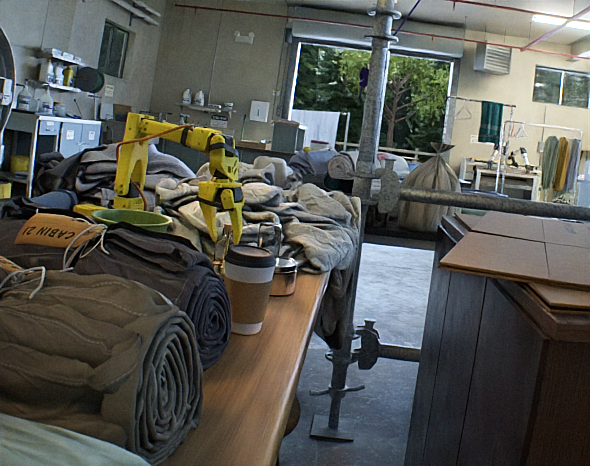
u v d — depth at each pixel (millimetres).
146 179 1283
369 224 1903
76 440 211
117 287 342
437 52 9116
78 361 302
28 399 299
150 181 1279
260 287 636
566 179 7288
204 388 477
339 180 2188
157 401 328
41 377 300
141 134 887
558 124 9489
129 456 210
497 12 8120
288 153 5036
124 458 206
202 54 9247
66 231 523
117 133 7329
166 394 356
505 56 9004
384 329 2904
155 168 1384
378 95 1784
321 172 2166
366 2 8522
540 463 523
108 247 522
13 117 4885
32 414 296
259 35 9309
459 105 9420
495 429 626
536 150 9450
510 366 617
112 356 309
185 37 9245
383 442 1690
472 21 8880
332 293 1087
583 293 606
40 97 5751
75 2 6241
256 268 631
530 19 8247
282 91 9287
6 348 306
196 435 392
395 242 1878
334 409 1733
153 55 9045
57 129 5241
